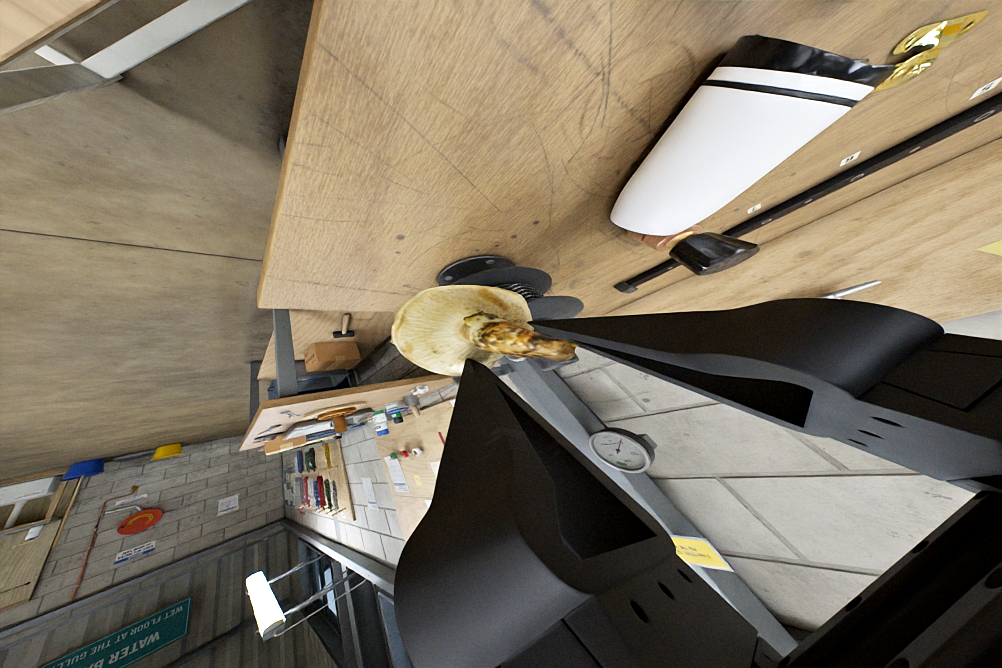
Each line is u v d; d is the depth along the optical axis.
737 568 0.553
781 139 0.152
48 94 0.321
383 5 0.102
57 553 3.118
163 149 0.626
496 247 0.280
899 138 0.297
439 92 0.134
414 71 0.123
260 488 4.344
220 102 0.576
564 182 0.217
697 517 0.605
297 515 3.595
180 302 1.131
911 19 0.167
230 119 0.608
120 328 1.182
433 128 0.149
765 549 0.527
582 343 0.086
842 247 0.458
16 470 2.925
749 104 0.140
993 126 0.332
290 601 3.655
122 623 3.027
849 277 0.451
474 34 0.117
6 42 0.150
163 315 1.180
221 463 4.382
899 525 0.425
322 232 0.197
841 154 0.295
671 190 0.193
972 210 0.379
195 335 1.399
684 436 0.631
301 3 0.482
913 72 0.205
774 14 0.143
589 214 0.270
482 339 0.076
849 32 0.164
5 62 0.160
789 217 0.434
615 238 0.335
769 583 0.520
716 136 0.157
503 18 0.115
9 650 2.675
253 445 1.422
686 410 0.631
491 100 0.144
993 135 0.356
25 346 1.123
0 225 0.680
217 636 3.224
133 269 0.913
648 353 0.058
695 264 0.264
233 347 1.640
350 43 0.109
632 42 0.137
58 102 0.513
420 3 0.104
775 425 0.527
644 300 0.675
